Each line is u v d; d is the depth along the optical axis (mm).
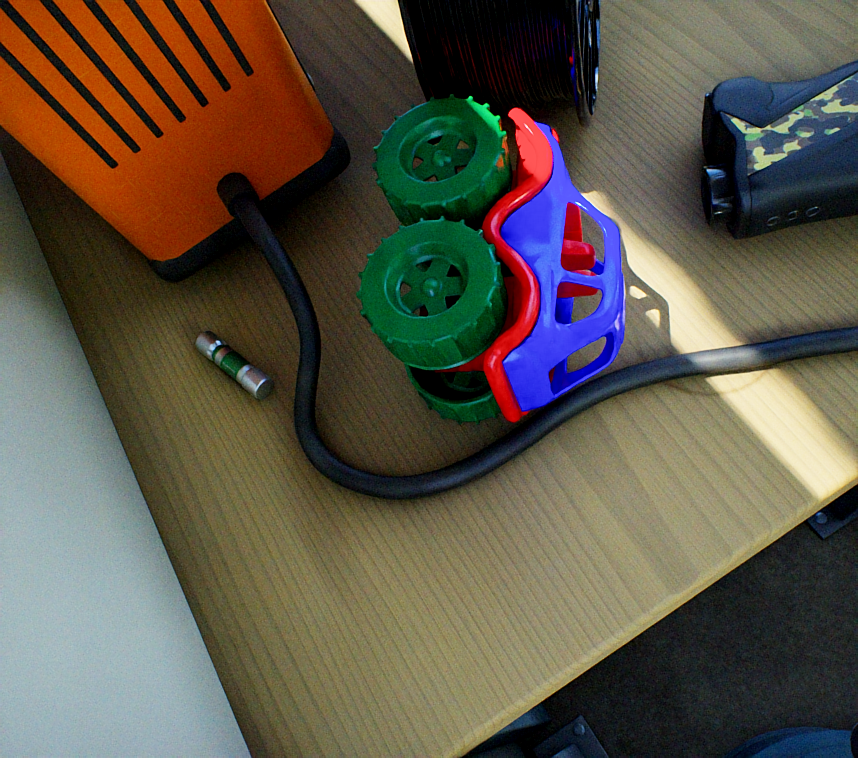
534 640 321
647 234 381
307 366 377
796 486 317
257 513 378
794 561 1119
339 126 465
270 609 357
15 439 317
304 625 349
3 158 537
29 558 275
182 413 413
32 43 295
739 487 323
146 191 374
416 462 366
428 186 313
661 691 1098
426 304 299
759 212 338
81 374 421
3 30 286
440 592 339
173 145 362
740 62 407
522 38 316
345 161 427
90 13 298
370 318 296
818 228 359
